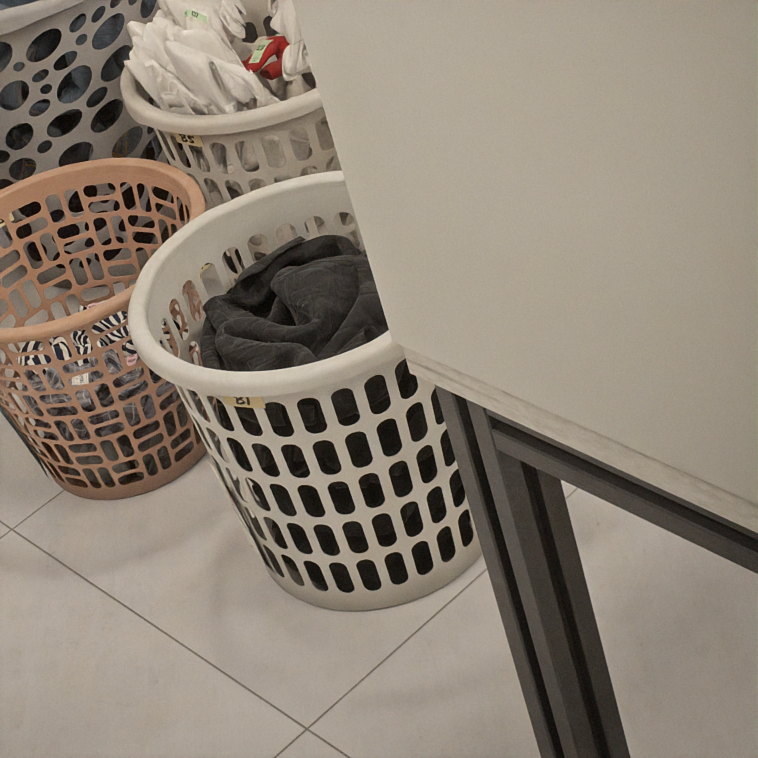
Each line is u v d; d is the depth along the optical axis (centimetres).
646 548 229.4
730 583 221.0
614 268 108.5
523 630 145.4
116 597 248.7
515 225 113.8
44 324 241.8
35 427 258.6
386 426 225.0
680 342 107.4
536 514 139.6
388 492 222.3
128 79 279.5
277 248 242.2
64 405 252.6
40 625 248.3
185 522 257.3
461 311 123.7
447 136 114.3
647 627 219.0
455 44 108.8
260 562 246.5
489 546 141.5
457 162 115.0
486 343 123.4
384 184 122.7
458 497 235.9
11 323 311.3
